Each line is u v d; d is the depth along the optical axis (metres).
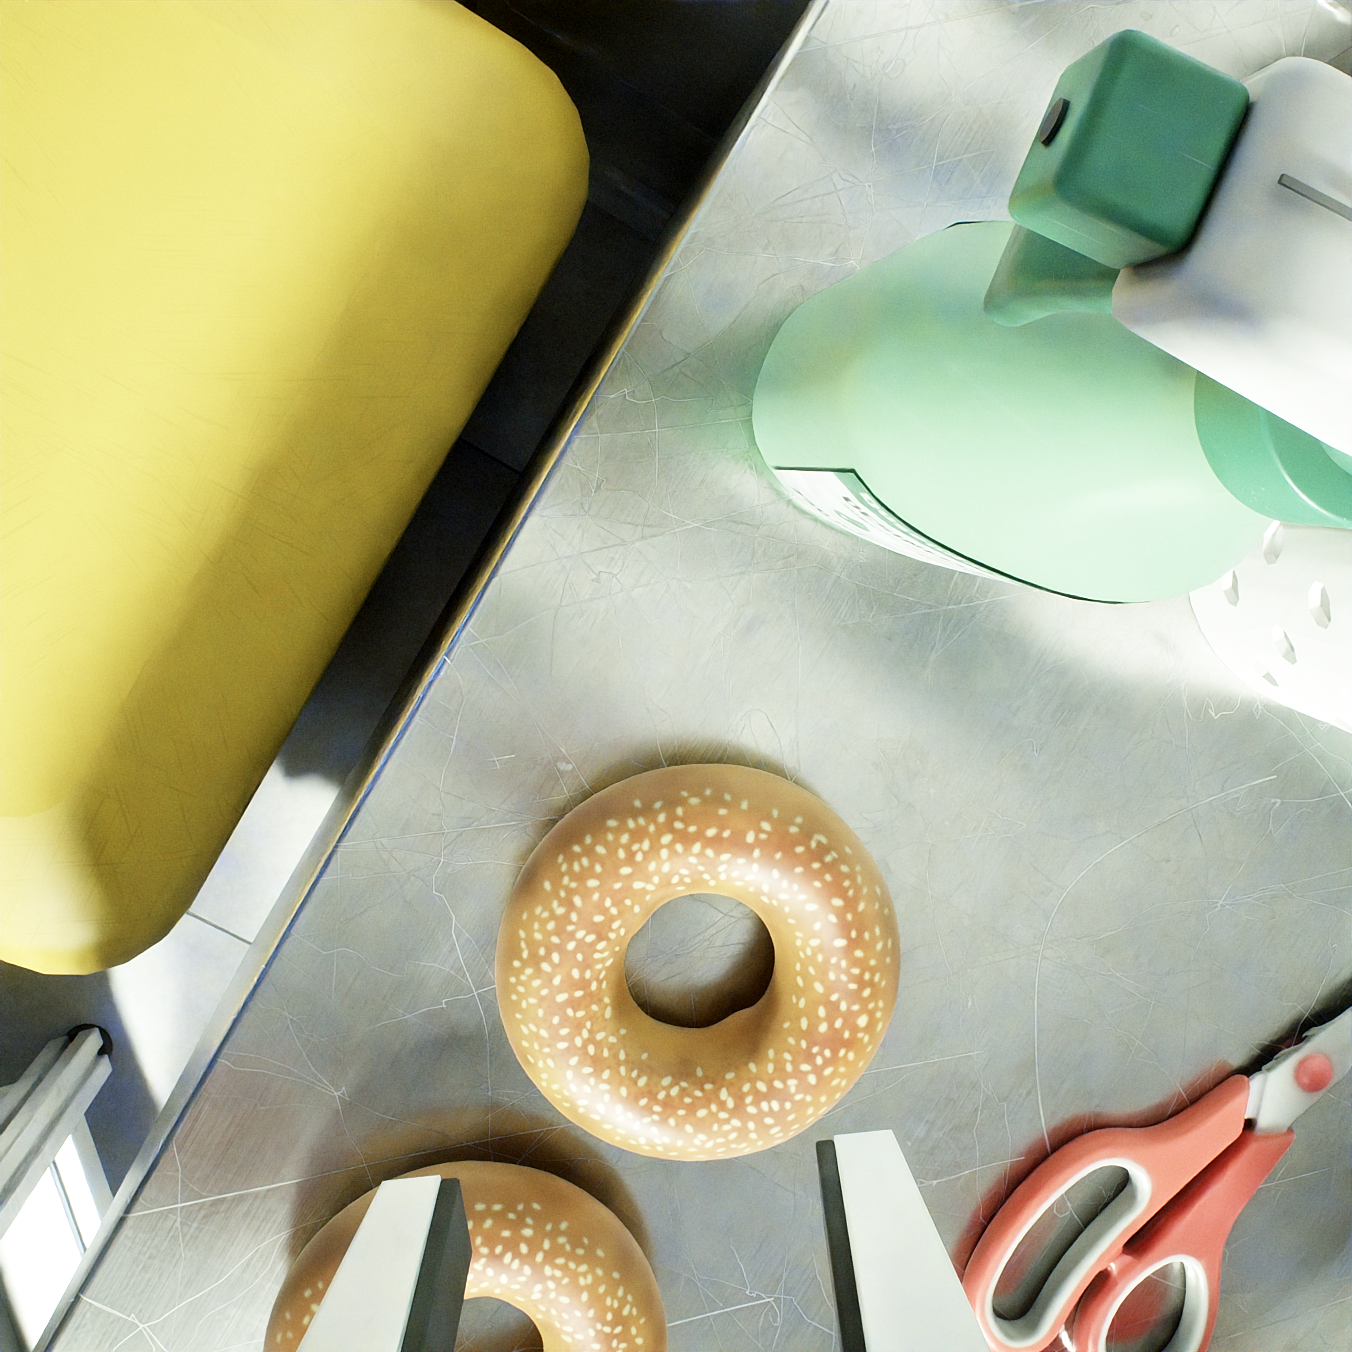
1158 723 0.425
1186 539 0.246
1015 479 0.252
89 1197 1.173
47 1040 1.290
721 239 0.392
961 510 0.273
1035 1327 0.435
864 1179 0.157
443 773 0.401
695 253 0.391
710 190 0.391
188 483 0.628
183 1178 0.407
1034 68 0.396
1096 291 0.168
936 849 0.422
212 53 0.607
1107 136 0.135
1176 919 0.434
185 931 1.293
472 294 0.639
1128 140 0.136
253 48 0.608
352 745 1.290
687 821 0.377
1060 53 0.396
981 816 0.422
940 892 0.424
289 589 0.645
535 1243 0.388
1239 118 0.137
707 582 0.403
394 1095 0.411
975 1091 0.433
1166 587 0.282
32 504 0.621
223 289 0.619
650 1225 0.426
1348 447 0.166
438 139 0.625
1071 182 0.136
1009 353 0.246
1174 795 0.429
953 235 0.276
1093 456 0.233
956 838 0.422
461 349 0.643
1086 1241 0.437
